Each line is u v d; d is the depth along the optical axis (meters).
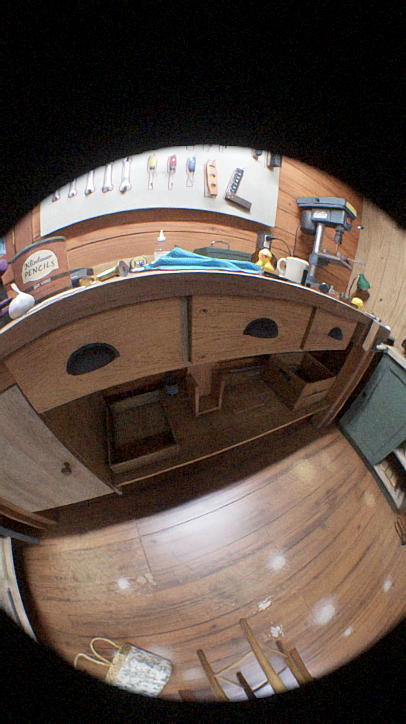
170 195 0.256
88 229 0.265
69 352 0.208
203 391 0.895
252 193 0.286
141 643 0.316
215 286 0.210
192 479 0.919
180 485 0.893
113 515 0.748
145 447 0.728
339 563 0.574
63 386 0.242
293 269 0.376
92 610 0.384
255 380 1.083
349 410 1.011
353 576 0.495
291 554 0.656
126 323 0.225
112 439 0.724
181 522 0.767
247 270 0.275
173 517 0.781
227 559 0.657
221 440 0.780
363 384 1.153
